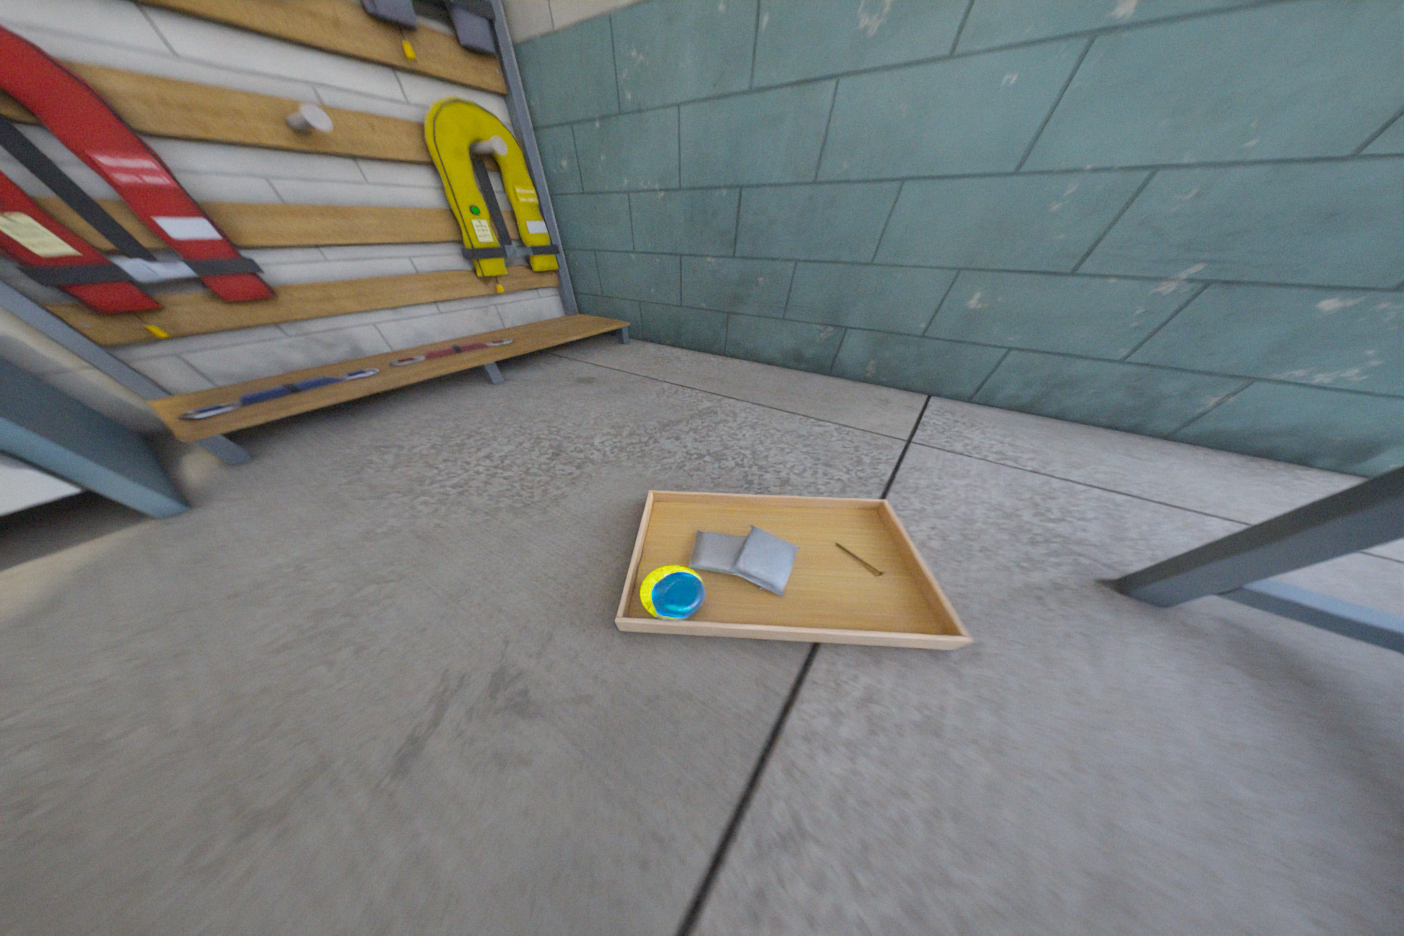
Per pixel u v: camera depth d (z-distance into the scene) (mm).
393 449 869
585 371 1332
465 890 296
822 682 431
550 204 1428
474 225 1185
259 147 843
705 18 845
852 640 456
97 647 463
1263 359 752
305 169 911
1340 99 544
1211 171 639
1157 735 388
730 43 852
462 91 1070
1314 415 767
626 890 296
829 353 1243
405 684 427
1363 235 606
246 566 572
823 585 530
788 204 1010
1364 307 651
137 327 815
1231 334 752
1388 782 356
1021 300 889
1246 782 355
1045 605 520
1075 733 389
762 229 1089
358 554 594
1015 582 553
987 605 520
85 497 713
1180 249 713
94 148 660
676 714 402
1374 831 327
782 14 779
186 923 281
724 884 299
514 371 1328
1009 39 656
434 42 961
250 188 861
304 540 619
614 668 444
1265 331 726
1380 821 332
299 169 904
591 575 561
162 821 329
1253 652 464
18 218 636
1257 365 762
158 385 894
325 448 871
